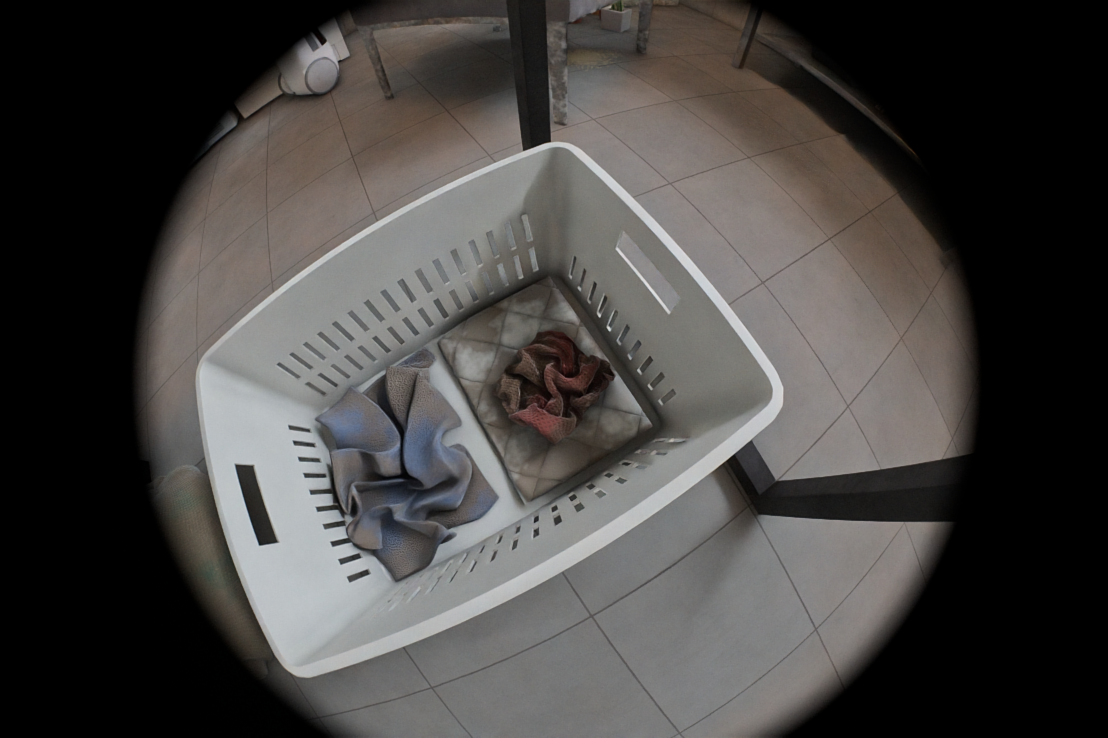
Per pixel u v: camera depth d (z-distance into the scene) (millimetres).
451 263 474
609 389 526
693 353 392
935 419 521
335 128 832
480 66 902
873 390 548
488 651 440
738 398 351
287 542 335
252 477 518
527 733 390
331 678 408
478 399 542
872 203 713
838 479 320
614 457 526
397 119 813
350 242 360
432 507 487
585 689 418
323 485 467
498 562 325
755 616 442
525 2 283
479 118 787
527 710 406
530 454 509
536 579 257
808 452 519
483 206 424
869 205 709
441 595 299
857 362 566
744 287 614
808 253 643
